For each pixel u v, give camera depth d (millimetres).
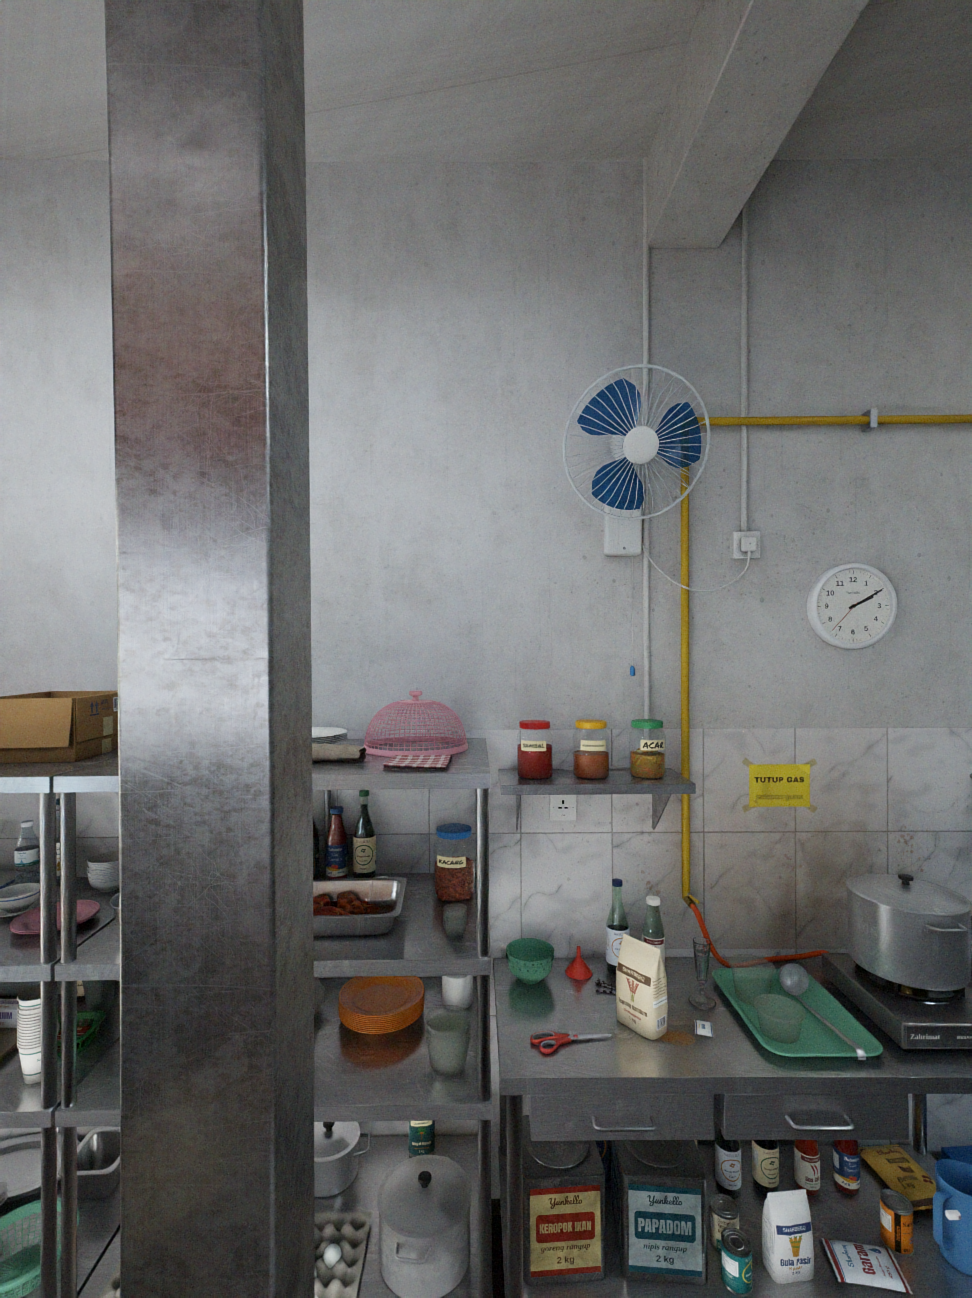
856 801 2062
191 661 399
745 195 1805
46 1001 1479
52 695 1935
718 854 2061
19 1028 1561
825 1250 1690
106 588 2041
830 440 2049
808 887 2064
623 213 2038
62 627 2041
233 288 396
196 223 396
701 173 1720
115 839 2051
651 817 2059
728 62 1399
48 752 1648
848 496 2051
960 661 2059
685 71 1656
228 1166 402
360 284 2035
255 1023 401
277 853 408
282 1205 418
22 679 2042
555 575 2049
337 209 2032
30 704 1639
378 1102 1488
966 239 2045
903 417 2007
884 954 1674
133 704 399
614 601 2050
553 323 2040
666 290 2041
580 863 2060
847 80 1761
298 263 468
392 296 2036
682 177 1733
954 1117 2074
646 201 2017
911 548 2054
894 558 2054
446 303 2037
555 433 2044
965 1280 1616
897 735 2060
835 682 2057
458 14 1568
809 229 2042
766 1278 1616
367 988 1888
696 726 2056
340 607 2046
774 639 2055
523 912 2060
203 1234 403
